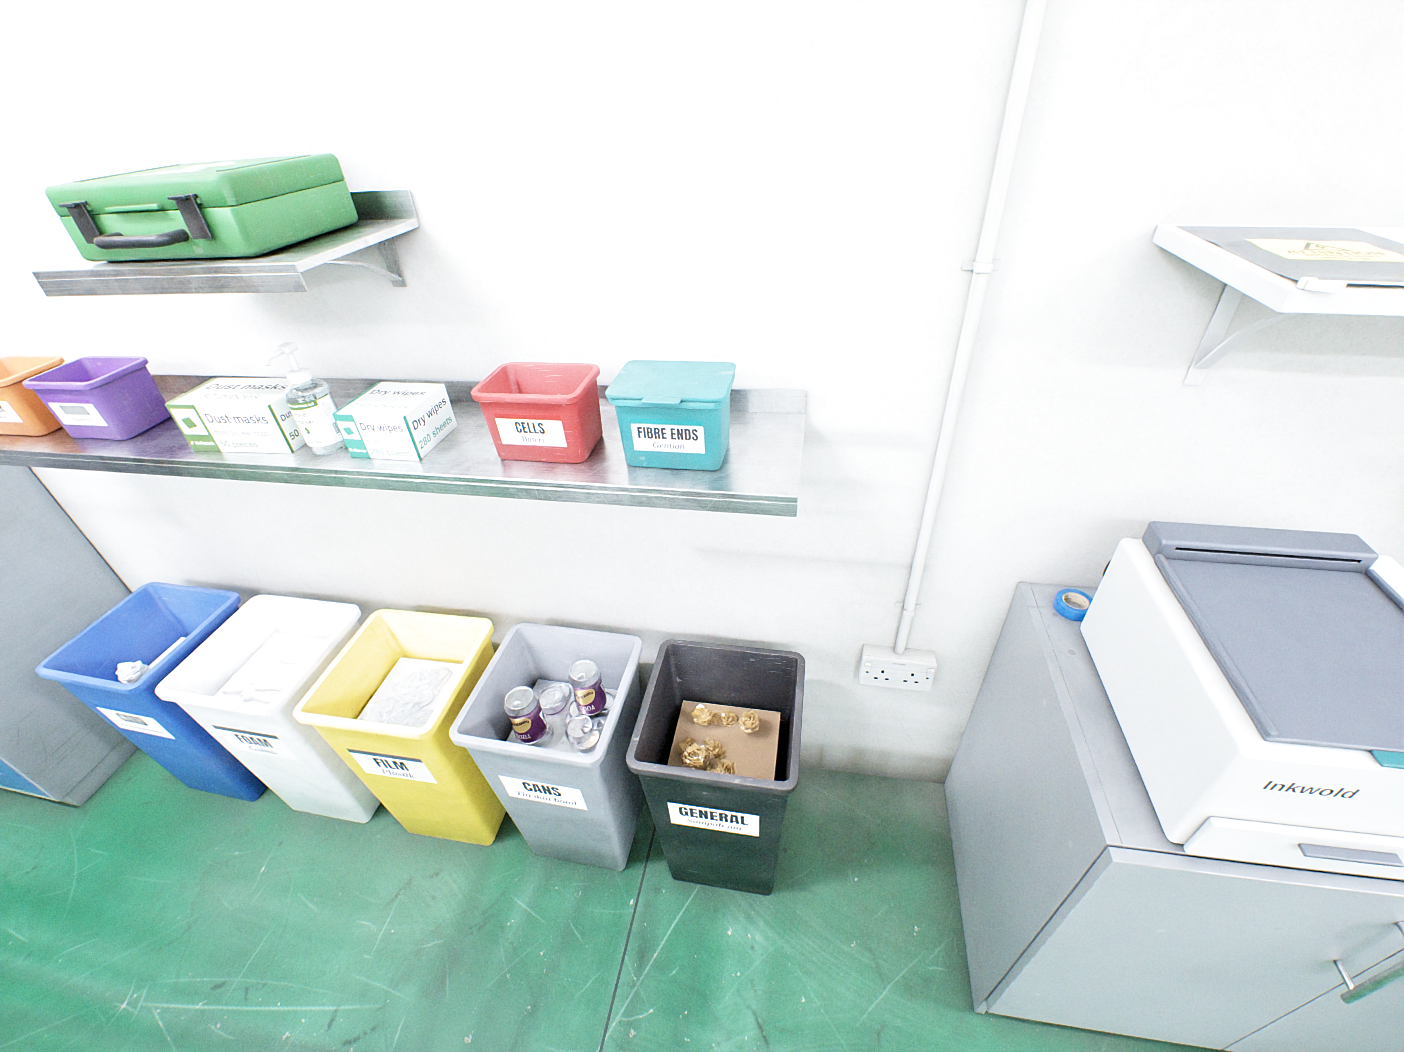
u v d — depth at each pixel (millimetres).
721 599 1257
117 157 912
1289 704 622
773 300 872
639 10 696
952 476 991
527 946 1265
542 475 852
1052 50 652
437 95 787
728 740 1225
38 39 825
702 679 1294
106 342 1138
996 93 684
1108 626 885
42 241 1026
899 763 1491
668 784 1066
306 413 886
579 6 704
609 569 1262
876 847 1396
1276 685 641
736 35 695
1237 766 606
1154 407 864
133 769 1644
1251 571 785
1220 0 602
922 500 1028
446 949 1266
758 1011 1156
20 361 1083
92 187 691
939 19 654
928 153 731
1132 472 930
